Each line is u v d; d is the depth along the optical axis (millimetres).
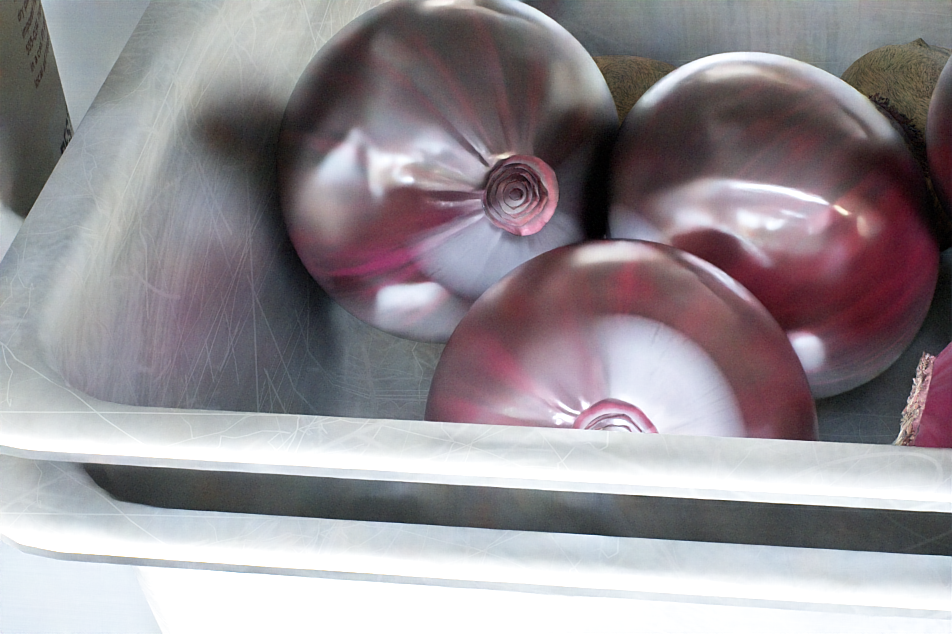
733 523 397
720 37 606
